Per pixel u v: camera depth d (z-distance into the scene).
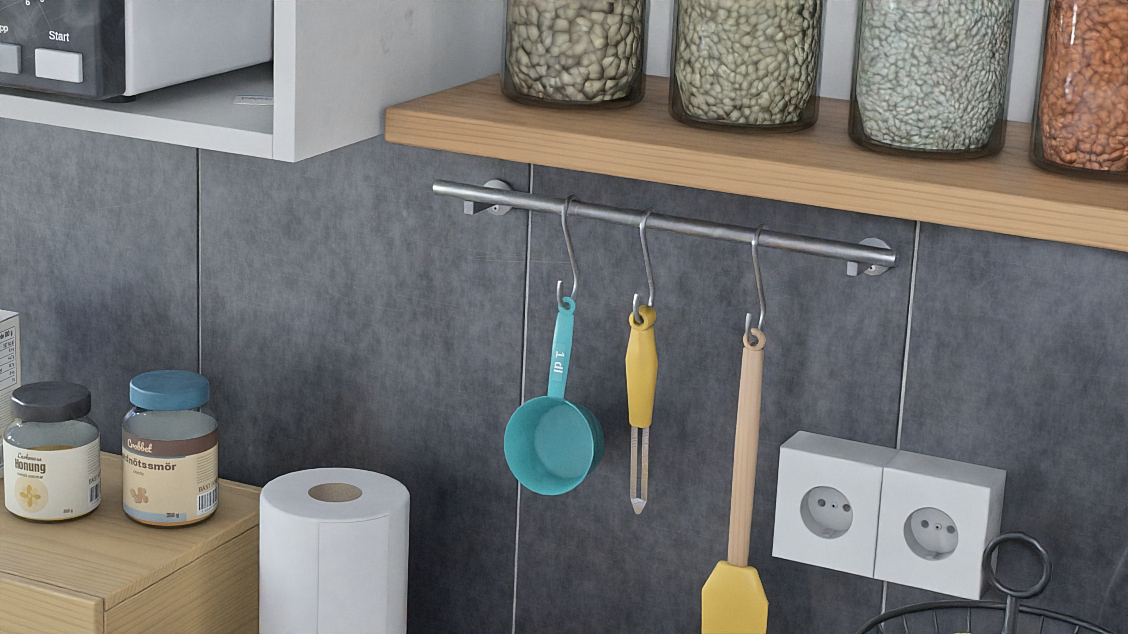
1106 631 1.472
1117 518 1.531
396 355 1.763
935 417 1.573
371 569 1.661
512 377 1.720
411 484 1.786
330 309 1.781
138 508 1.730
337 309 1.778
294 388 1.815
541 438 1.685
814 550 1.593
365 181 1.737
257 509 1.784
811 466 1.578
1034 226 1.281
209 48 1.479
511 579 1.766
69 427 1.785
